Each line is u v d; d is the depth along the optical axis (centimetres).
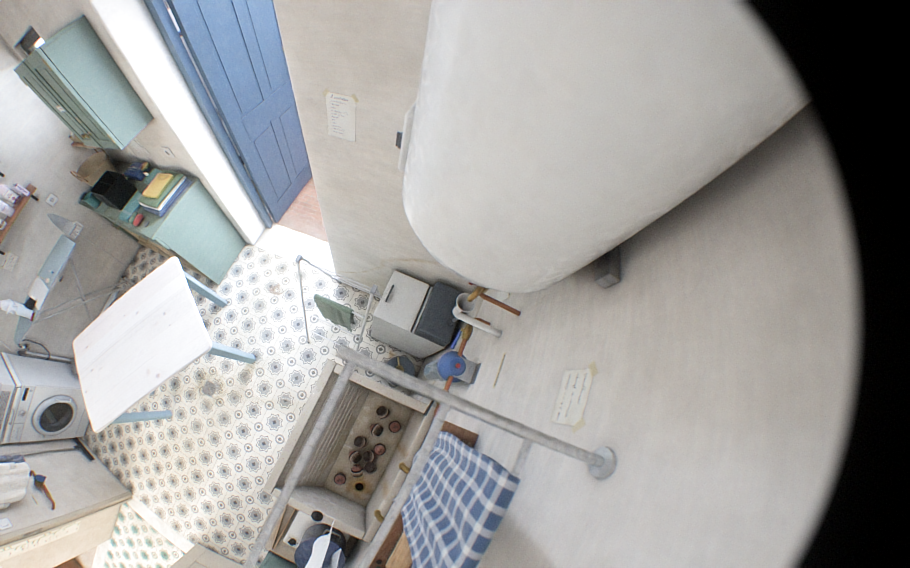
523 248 31.1
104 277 208.7
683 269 20.0
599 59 9.1
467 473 32.8
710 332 14.8
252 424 186.4
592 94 11.5
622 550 14.3
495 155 22.6
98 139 86.8
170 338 128.6
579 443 29.4
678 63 5.5
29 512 80.0
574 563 18.6
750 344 9.8
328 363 113.4
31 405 123.0
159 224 135.0
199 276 223.7
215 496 170.0
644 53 6.7
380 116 64.2
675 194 14.3
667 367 19.6
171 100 91.9
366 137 73.9
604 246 26.0
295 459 107.2
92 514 122.0
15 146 82.9
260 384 194.9
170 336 128.9
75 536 112.4
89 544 126.7
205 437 183.7
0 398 95.8
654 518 13.2
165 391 194.8
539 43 11.1
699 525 8.6
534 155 19.4
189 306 133.4
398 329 146.1
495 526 22.4
